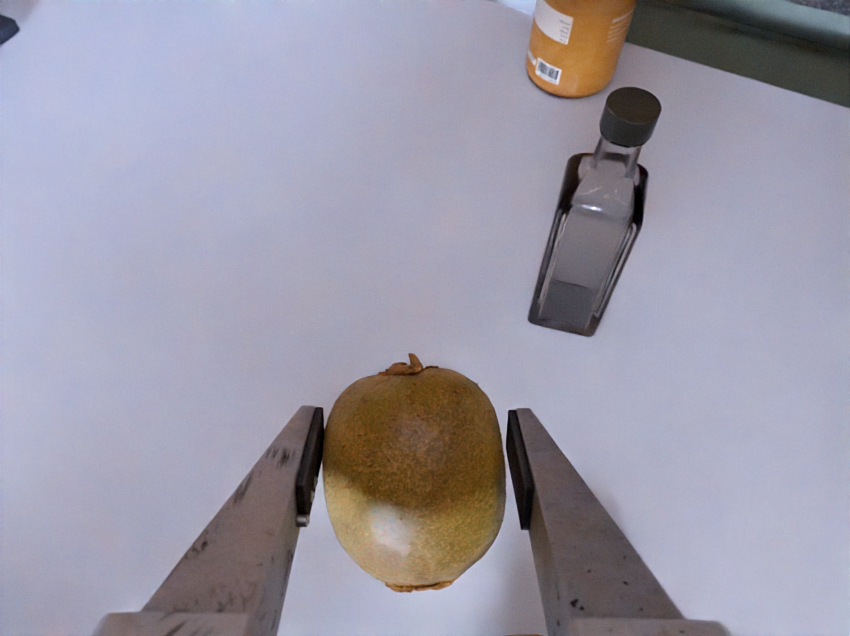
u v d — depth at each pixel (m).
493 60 0.581
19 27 0.606
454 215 0.488
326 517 0.372
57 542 0.365
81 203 0.495
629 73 0.572
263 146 0.526
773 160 0.517
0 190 0.502
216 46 0.592
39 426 0.401
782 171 0.511
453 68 0.576
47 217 0.488
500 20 0.611
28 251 0.471
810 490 0.380
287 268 0.463
